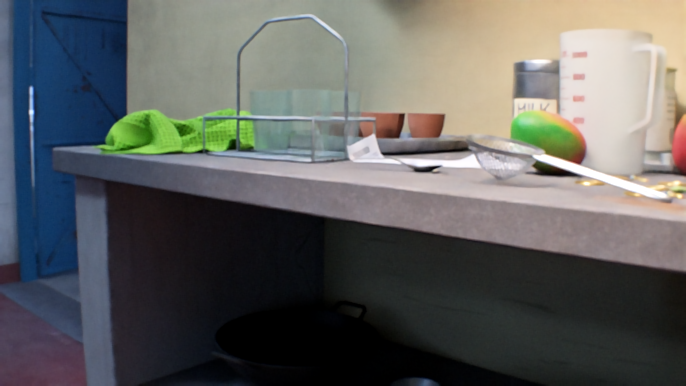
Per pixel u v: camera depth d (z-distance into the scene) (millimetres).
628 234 420
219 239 1136
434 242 1179
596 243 436
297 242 1295
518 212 475
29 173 2939
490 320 1111
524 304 1065
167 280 1054
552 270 1028
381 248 1263
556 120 637
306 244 1316
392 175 635
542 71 866
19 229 2927
